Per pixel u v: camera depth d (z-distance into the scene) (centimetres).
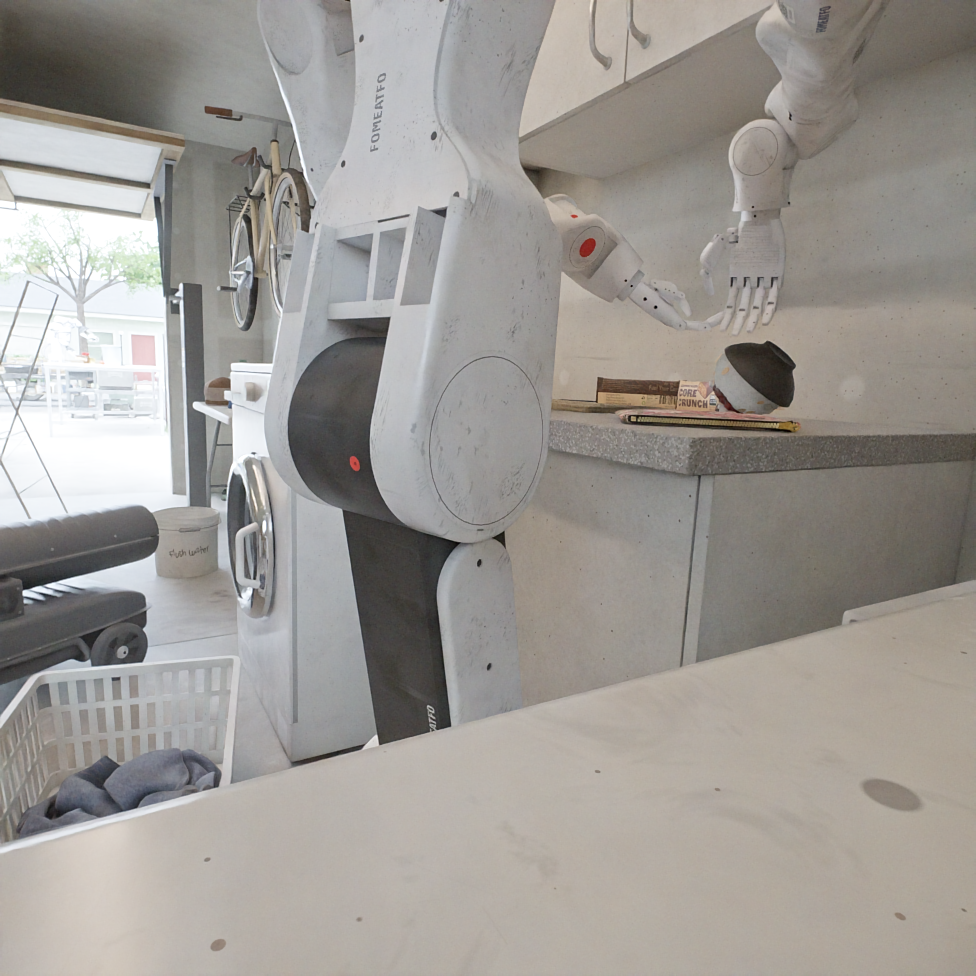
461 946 11.9
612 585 83.5
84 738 150.2
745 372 101.3
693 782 17.0
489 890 13.2
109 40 320.0
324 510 153.6
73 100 396.0
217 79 358.6
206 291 478.2
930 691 22.8
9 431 338.9
